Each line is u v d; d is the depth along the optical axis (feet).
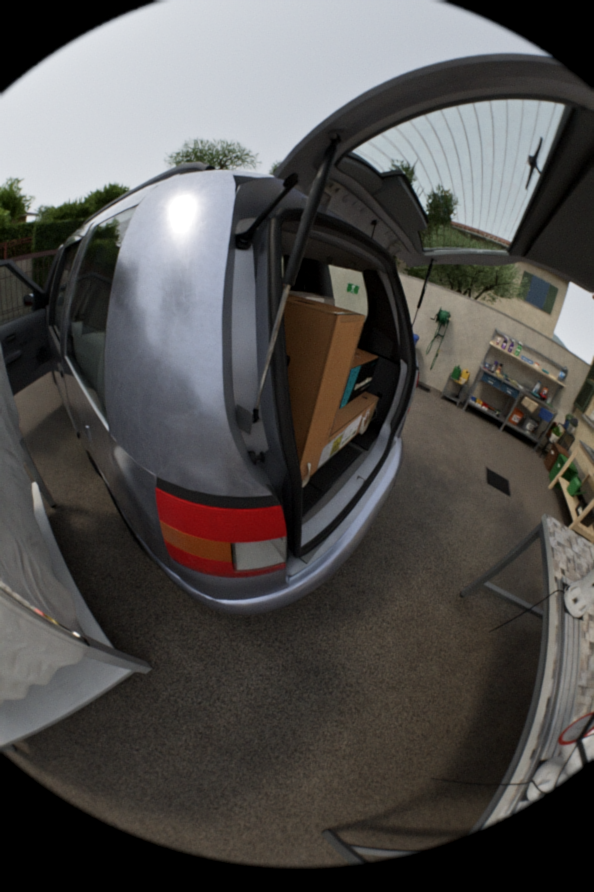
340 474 4.266
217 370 1.359
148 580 3.664
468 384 14.465
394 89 0.446
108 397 1.581
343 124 0.794
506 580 4.663
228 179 1.323
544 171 0.854
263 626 3.538
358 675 2.949
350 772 1.359
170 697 2.097
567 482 7.903
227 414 1.438
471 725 1.769
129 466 1.630
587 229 1.089
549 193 1.088
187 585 2.314
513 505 7.263
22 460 2.226
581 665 0.780
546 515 2.960
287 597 2.511
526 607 3.325
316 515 3.409
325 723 2.181
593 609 1.351
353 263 4.551
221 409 1.394
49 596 1.028
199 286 1.285
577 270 2.008
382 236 3.105
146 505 1.719
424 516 6.365
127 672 1.829
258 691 2.551
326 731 2.055
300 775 1.318
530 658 2.684
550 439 10.687
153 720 1.658
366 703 2.498
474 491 7.615
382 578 4.687
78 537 3.763
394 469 4.770
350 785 1.122
